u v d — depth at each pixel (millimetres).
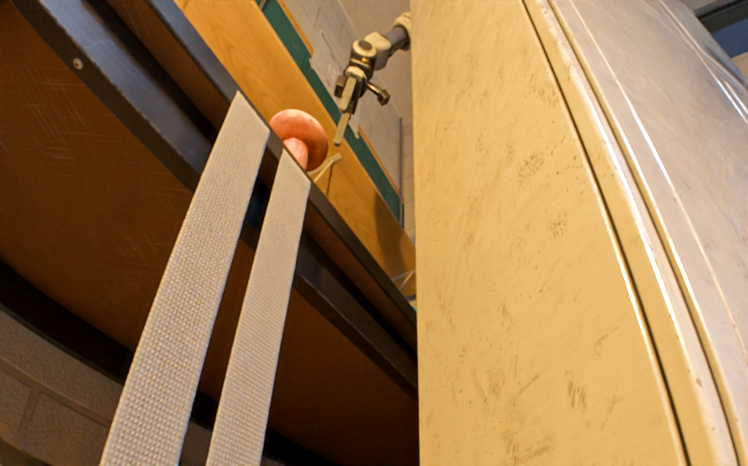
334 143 871
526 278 238
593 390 171
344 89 905
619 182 186
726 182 246
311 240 479
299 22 1879
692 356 134
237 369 291
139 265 540
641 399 146
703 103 345
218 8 1106
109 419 712
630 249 171
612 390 161
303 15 1938
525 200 257
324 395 832
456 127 404
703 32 758
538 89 268
